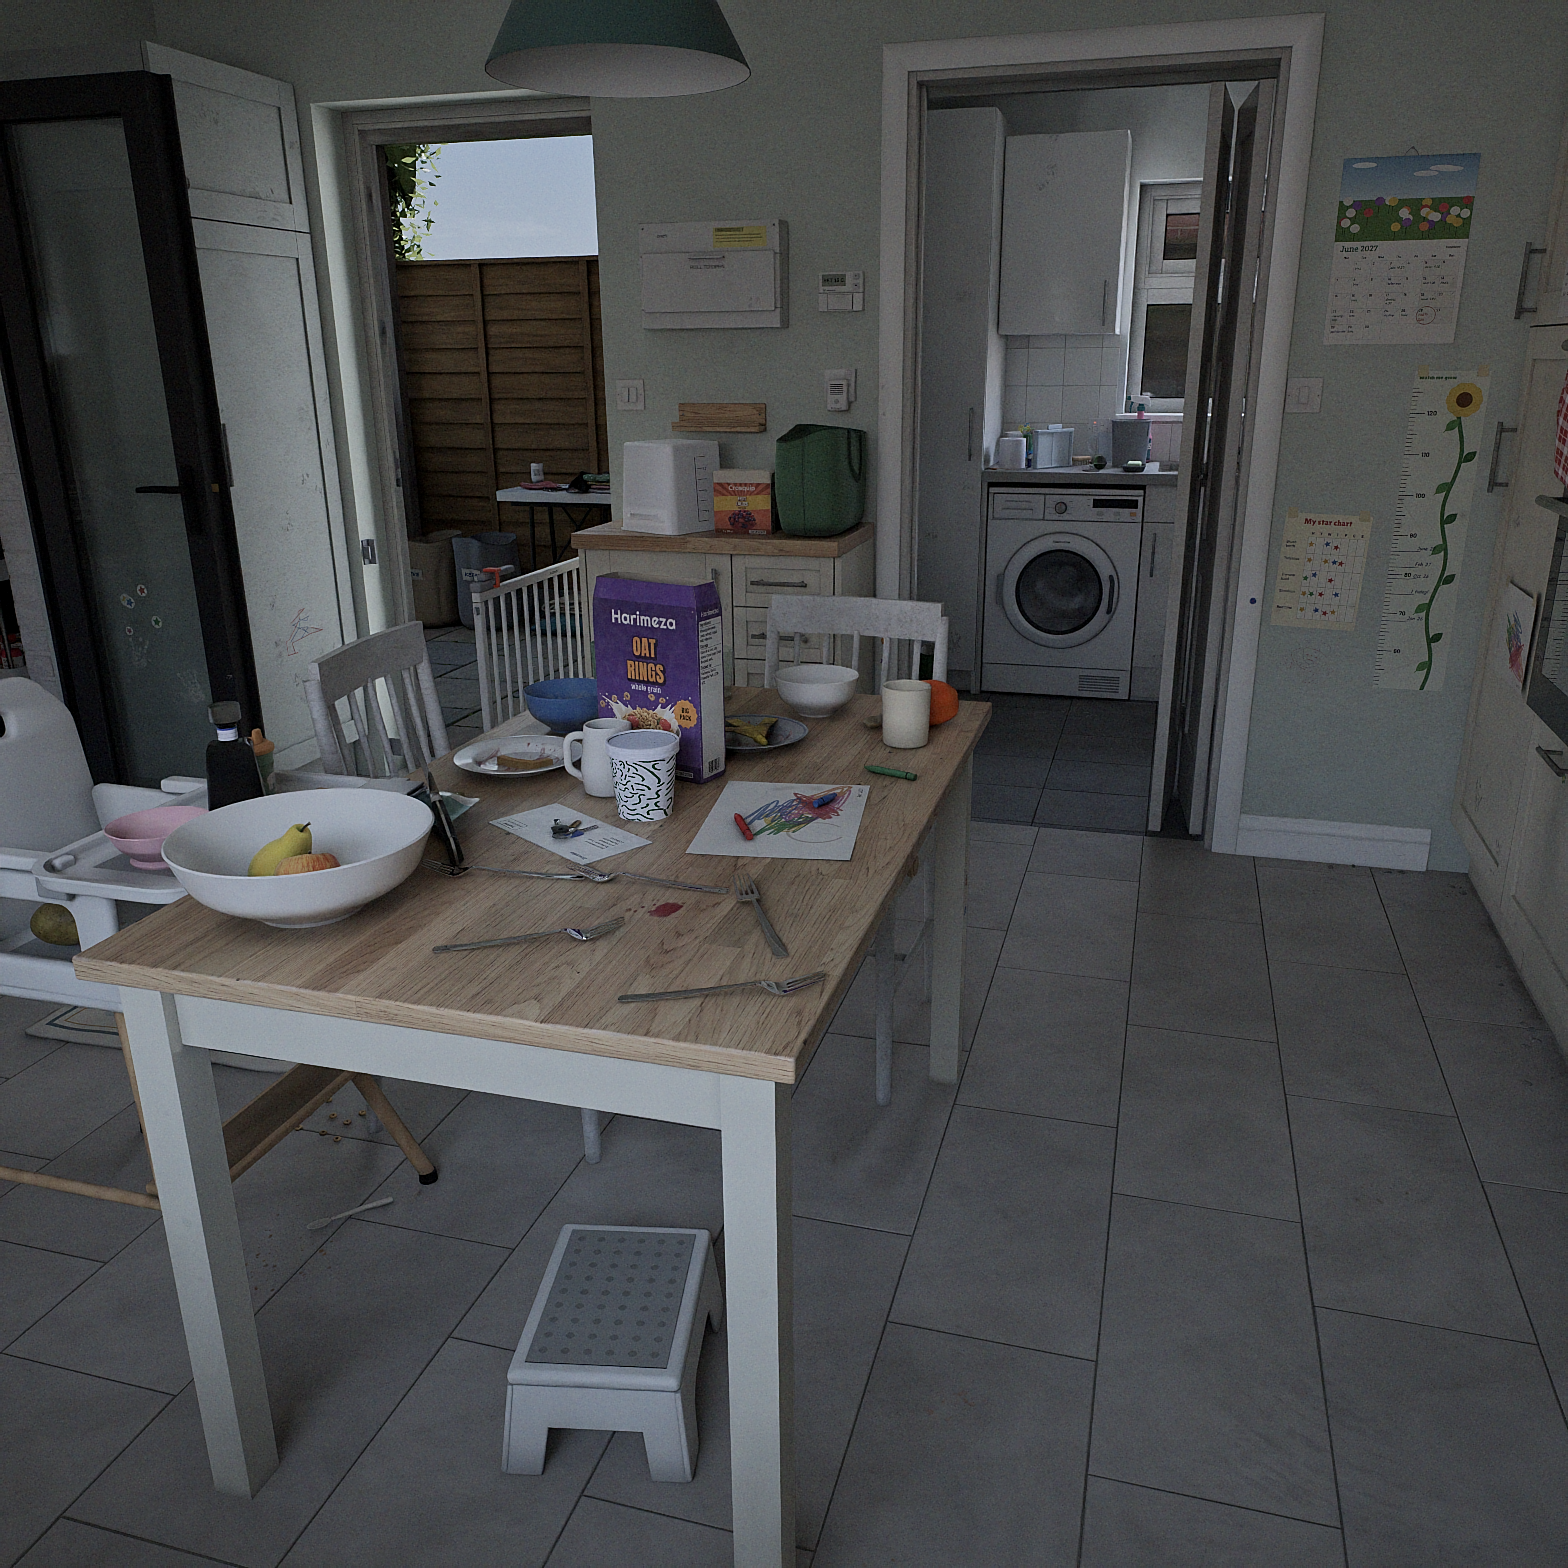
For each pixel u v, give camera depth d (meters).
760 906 1.486
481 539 6.835
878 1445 1.689
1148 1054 2.624
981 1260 2.032
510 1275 2.007
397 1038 1.342
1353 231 3.129
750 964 1.345
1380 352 3.195
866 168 3.390
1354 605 3.389
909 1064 2.594
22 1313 1.935
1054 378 5.489
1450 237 3.078
